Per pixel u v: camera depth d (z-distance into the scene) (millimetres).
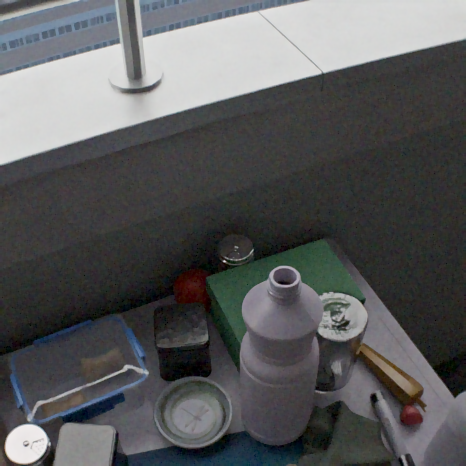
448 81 828
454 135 924
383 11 812
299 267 794
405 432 734
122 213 744
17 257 720
